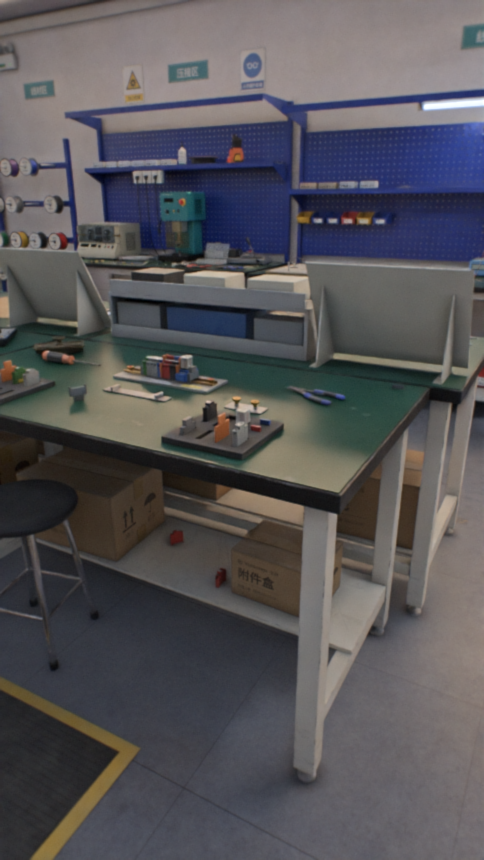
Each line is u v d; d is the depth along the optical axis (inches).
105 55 184.08
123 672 65.30
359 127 155.28
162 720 59.25
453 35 138.71
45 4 181.07
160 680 64.19
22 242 207.90
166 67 175.68
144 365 63.78
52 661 65.32
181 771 53.96
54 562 85.22
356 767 54.26
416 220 154.34
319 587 44.58
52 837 48.15
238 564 64.33
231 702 61.34
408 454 79.85
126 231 186.58
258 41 160.49
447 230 151.53
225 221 180.92
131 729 58.26
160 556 73.19
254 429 48.16
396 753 55.61
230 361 71.23
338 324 69.04
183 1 165.85
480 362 70.65
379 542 65.95
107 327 90.64
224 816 50.00
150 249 199.78
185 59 172.05
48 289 88.82
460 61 139.73
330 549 43.96
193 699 61.73
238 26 161.74
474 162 143.61
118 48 181.17
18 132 210.62
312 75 156.67
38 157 209.97
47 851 47.18
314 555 43.81
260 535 66.54
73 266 82.23
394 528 64.79
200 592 66.44
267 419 52.37
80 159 201.52
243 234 179.45
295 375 65.43
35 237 203.29
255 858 46.80
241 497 87.60
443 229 151.91
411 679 64.16
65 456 79.73
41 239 203.42
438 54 141.40
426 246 155.25
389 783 52.76
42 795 51.51
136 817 49.95
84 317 85.25
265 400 57.33
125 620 73.39
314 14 151.60
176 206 171.53
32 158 196.60
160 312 80.09
